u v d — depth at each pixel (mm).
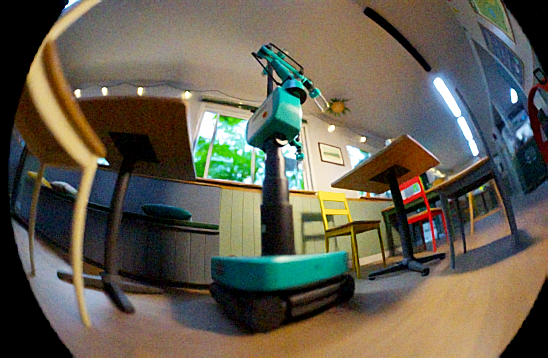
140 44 1235
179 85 1979
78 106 311
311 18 1412
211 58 1788
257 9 1279
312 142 2494
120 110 445
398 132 3367
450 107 2432
